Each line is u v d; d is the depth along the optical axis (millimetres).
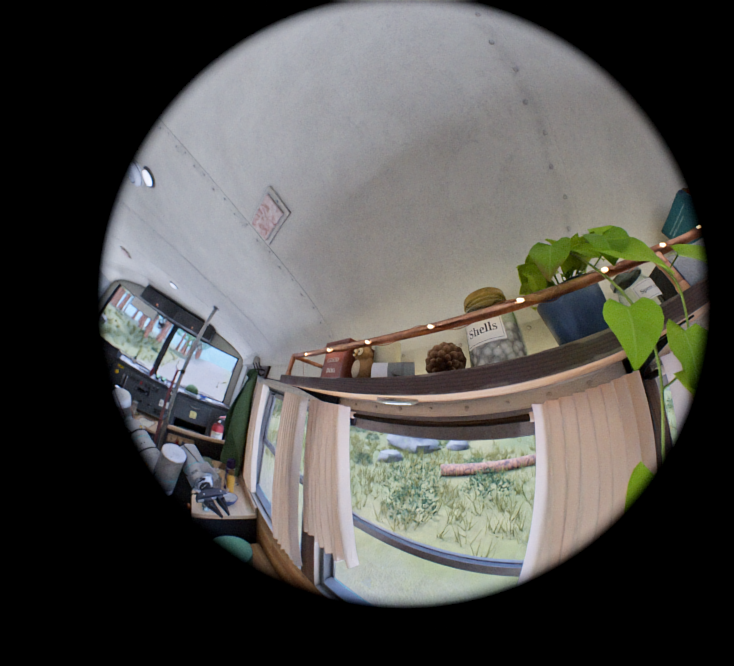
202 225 365
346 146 237
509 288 304
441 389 142
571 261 145
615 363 135
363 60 115
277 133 205
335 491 219
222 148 194
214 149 187
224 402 1308
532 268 184
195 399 856
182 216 314
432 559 102
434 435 274
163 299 818
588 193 174
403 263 372
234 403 720
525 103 128
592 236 90
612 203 156
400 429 317
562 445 107
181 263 529
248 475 382
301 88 142
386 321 449
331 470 246
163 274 602
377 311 453
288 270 478
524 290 215
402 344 417
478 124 179
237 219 360
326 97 164
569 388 172
